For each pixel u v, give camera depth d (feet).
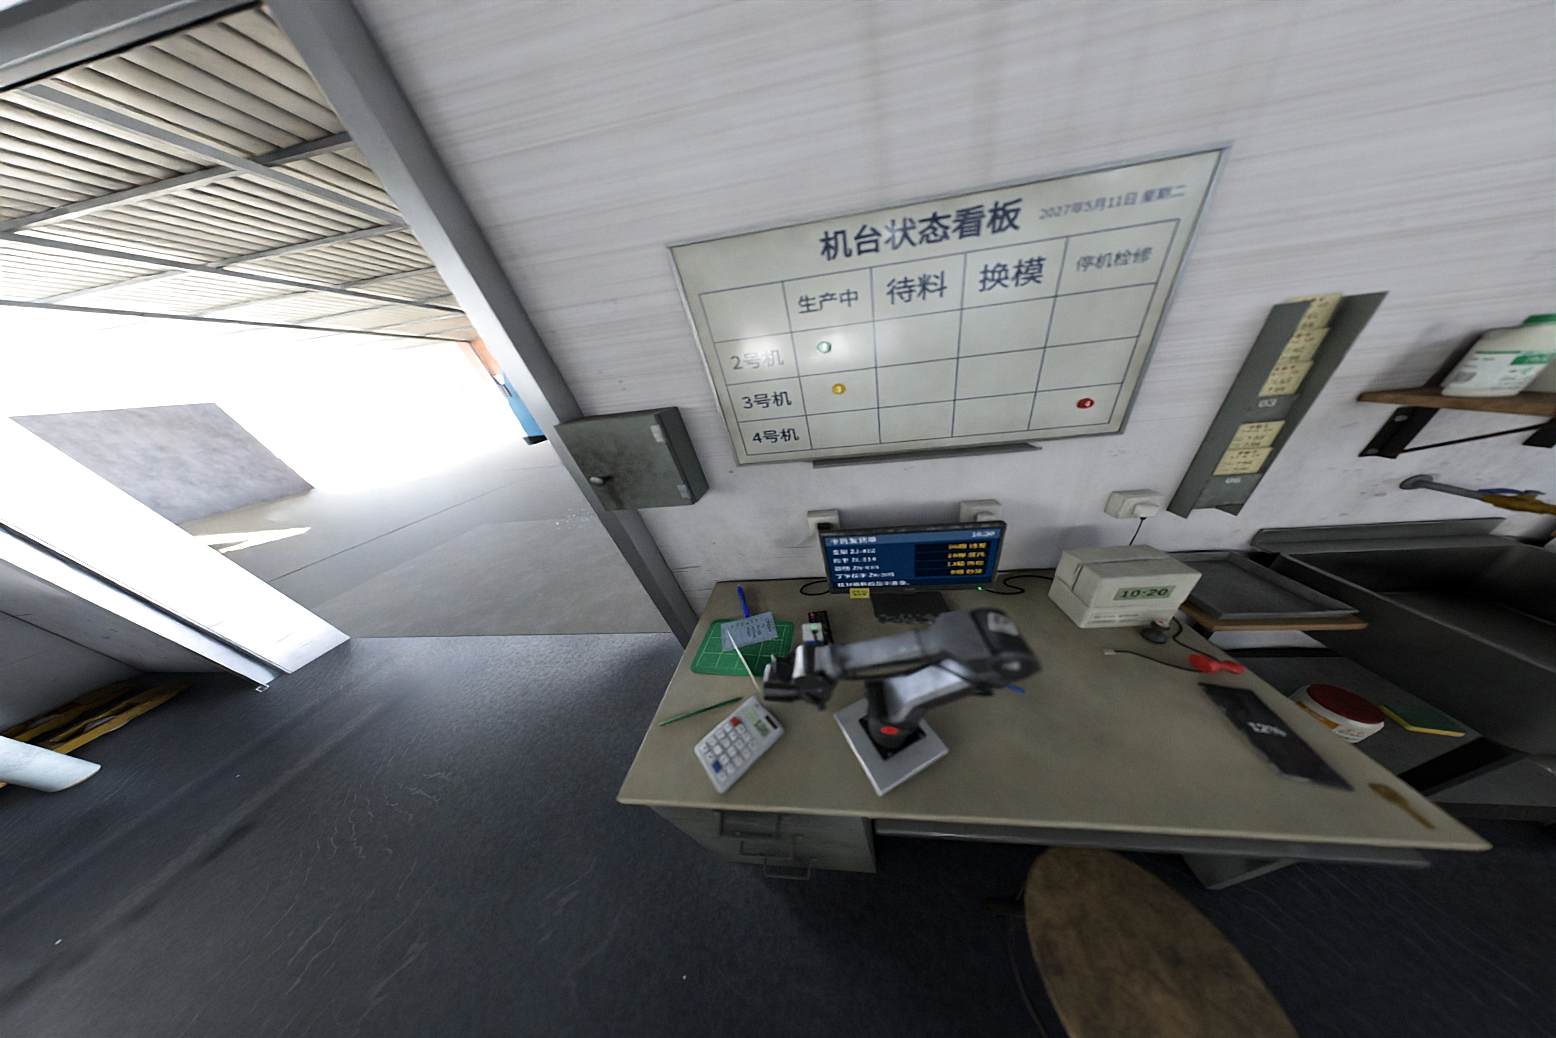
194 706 5.278
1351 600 2.330
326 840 3.391
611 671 4.967
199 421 17.668
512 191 1.892
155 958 2.757
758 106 1.641
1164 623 2.280
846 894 2.645
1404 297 1.881
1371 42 1.415
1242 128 1.573
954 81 1.554
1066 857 1.921
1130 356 2.109
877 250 1.897
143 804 3.942
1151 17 1.418
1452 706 1.986
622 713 4.315
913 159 1.708
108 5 1.408
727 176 1.793
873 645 1.526
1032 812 1.582
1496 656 1.826
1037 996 2.145
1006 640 1.292
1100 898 1.770
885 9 1.454
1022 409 2.341
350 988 2.495
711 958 2.432
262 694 5.347
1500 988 1.996
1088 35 1.455
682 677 2.518
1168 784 1.620
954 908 2.517
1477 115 1.504
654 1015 2.241
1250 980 1.507
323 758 4.216
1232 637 3.578
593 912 2.712
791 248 1.919
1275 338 1.953
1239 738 1.759
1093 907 1.746
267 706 5.106
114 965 2.747
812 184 1.788
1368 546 2.653
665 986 2.343
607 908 2.724
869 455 2.610
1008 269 1.904
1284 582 2.542
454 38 1.586
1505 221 1.685
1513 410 1.689
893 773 1.754
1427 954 2.124
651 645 5.359
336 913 2.882
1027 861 2.697
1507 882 2.340
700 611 3.972
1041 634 2.503
